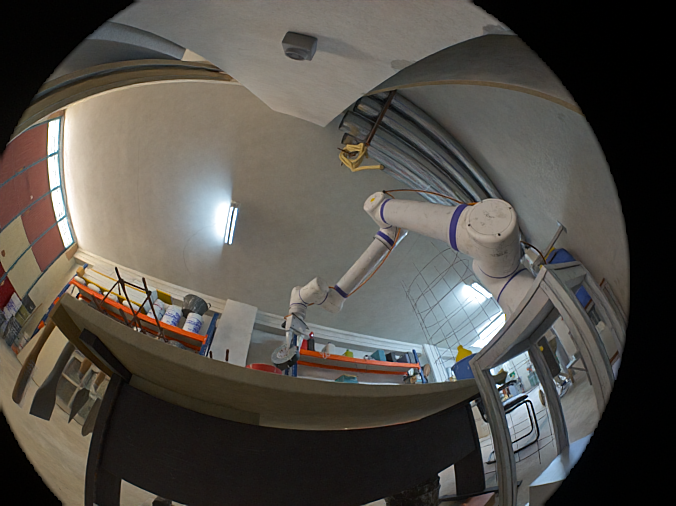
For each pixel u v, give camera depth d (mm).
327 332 3860
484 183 1124
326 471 377
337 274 2955
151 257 2737
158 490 179
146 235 2438
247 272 2956
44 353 720
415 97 750
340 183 2034
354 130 1038
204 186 2025
